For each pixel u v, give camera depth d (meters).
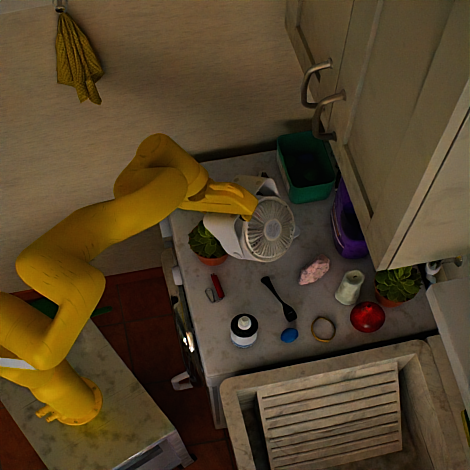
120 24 1.392
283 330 1.659
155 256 2.483
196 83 1.628
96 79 1.483
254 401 1.709
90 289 1.089
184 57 1.532
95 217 1.172
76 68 1.406
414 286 1.593
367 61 0.999
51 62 1.453
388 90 0.949
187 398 2.429
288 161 1.845
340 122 1.190
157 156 1.282
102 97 1.603
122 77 1.552
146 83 1.590
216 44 1.512
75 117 1.651
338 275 1.723
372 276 1.721
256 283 1.714
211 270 1.730
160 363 2.487
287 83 1.697
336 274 1.724
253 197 1.371
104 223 1.176
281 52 1.581
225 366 1.620
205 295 1.700
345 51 1.068
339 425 1.663
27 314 1.108
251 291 1.705
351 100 1.099
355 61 1.033
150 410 1.629
